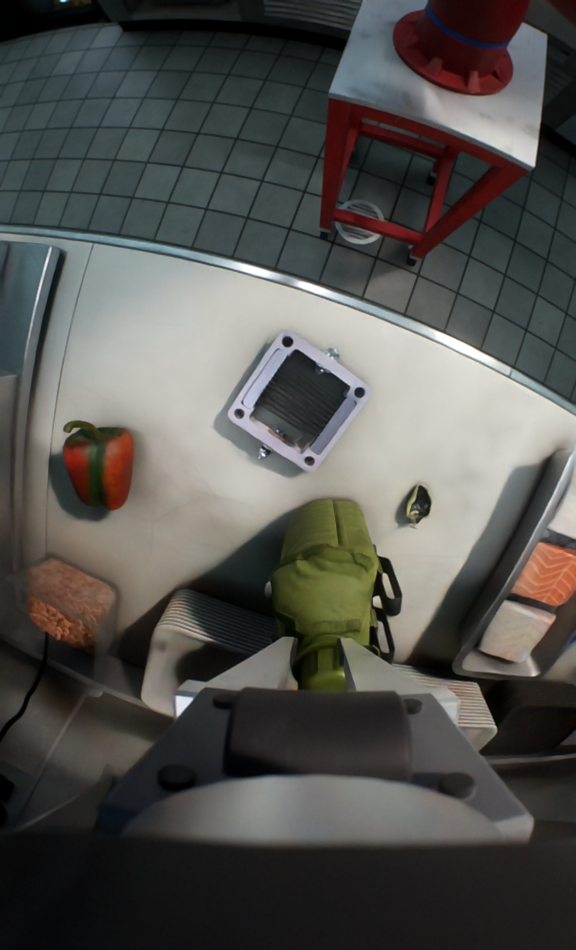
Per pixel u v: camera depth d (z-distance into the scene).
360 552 0.265
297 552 0.271
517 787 0.438
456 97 0.343
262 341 0.349
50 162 0.962
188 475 0.395
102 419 0.378
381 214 1.043
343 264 1.107
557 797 0.410
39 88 0.819
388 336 0.343
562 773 0.466
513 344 1.155
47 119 0.886
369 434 0.374
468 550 0.411
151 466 0.393
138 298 0.338
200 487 0.398
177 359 0.357
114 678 0.455
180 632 0.361
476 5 0.181
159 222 1.069
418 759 0.050
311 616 0.244
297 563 0.260
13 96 0.815
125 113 0.908
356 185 1.013
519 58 0.296
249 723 0.052
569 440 0.365
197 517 0.409
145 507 0.409
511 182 0.439
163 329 0.348
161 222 1.069
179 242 1.093
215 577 0.433
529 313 1.114
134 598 0.451
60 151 0.948
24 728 0.328
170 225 1.073
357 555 0.249
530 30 0.264
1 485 0.357
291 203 1.044
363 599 0.253
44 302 0.321
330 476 0.389
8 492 0.375
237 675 0.117
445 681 0.439
